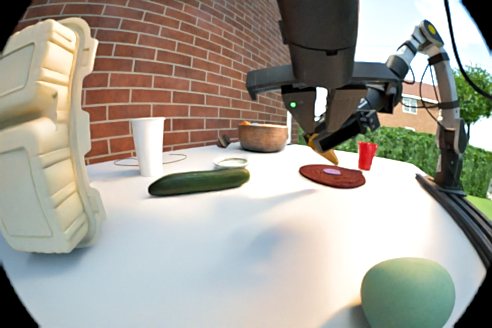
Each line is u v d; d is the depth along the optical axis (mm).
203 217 197
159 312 63
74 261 68
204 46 790
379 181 323
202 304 78
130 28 432
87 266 73
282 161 527
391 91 181
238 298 87
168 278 96
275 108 1556
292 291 91
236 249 143
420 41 130
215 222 188
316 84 108
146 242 133
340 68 87
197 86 830
